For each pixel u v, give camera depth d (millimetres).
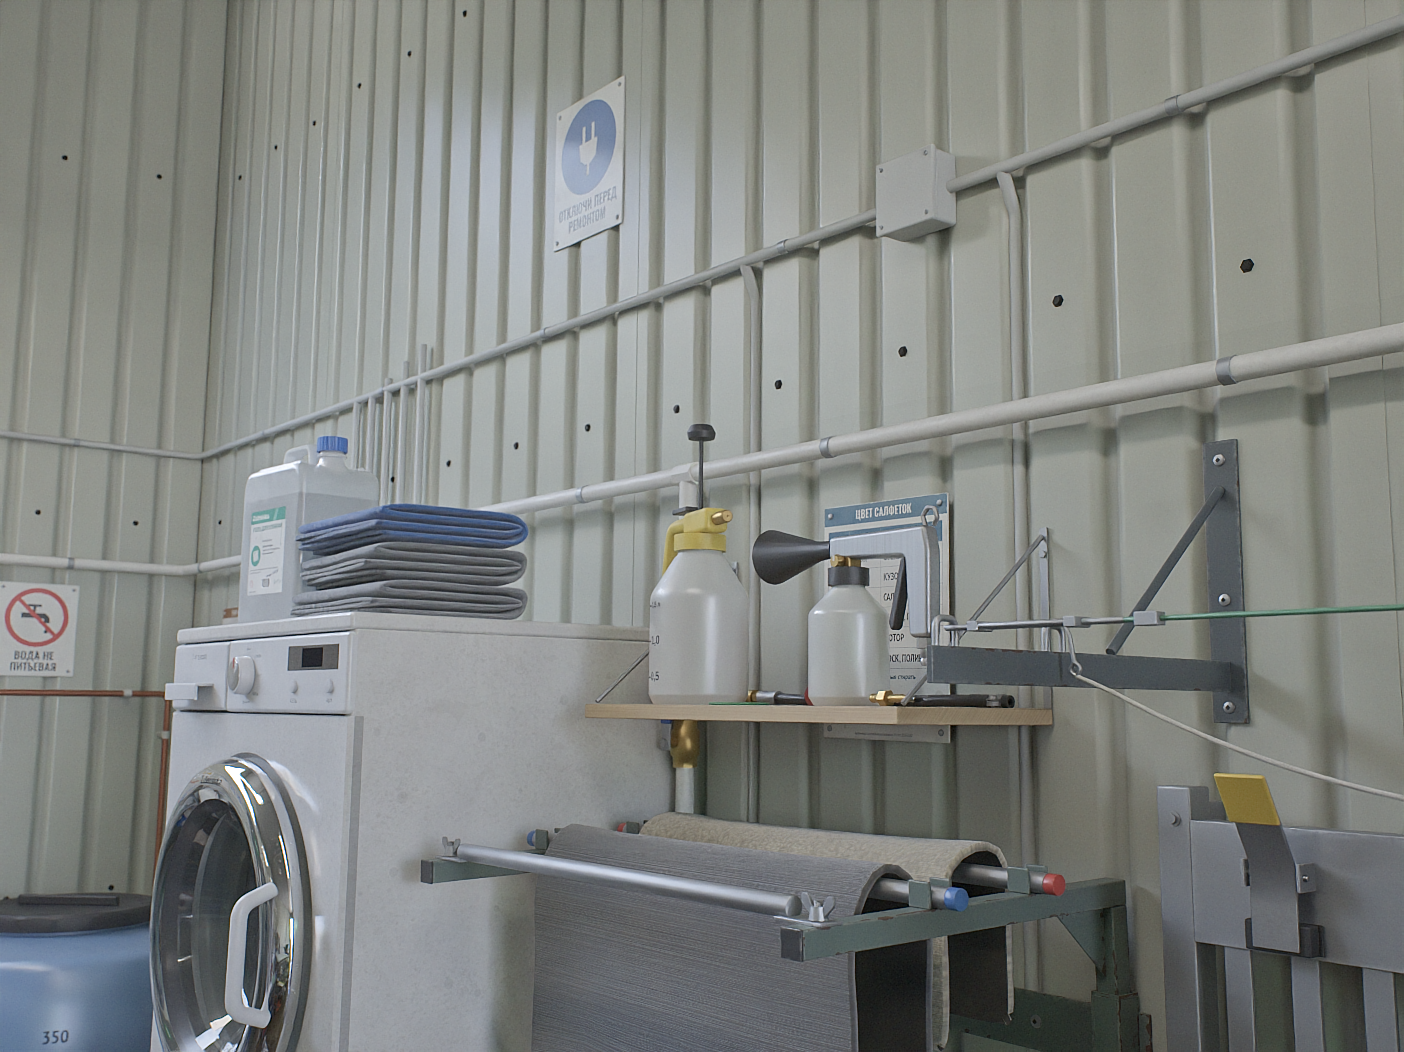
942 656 1112
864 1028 1385
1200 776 1399
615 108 2314
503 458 2518
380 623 1714
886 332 1790
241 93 3696
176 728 2116
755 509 1963
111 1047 2753
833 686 1548
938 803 1656
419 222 2859
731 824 1674
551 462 2372
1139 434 1488
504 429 2504
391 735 1708
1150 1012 1416
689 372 2100
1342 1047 1277
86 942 2854
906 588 1527
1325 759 1312
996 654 1155
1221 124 1448
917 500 1717
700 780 2008
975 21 1723
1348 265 1329
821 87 1931
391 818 1698
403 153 2920
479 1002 1749
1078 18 1603
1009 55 1688
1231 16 1452
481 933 1760
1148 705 1449
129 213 3626
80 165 3553
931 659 1105
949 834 1649
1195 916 1308
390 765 1704
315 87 3315
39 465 3417
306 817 1738
